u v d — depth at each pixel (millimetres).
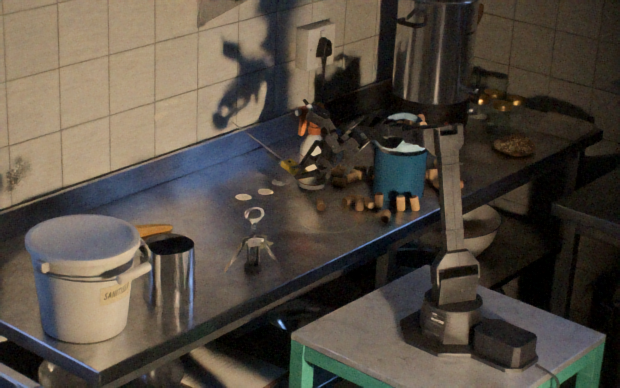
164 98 3371
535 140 3847
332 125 3073
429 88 3773
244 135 3615
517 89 4309
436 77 3759
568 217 3660
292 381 2831
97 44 3139
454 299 2768
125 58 3223
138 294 2842
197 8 3364
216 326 2778
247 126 3658
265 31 3600
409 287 3012
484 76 4377
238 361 3308
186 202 3310
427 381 2633
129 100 3275
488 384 2633
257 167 3550
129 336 2672
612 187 3808
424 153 3349
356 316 2871
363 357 2709
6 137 3006
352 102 3961
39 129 3075
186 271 2773
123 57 3217
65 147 3154
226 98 3554
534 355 2724
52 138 3114
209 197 3347
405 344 2767
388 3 4005
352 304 2922
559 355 2755
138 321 2731
